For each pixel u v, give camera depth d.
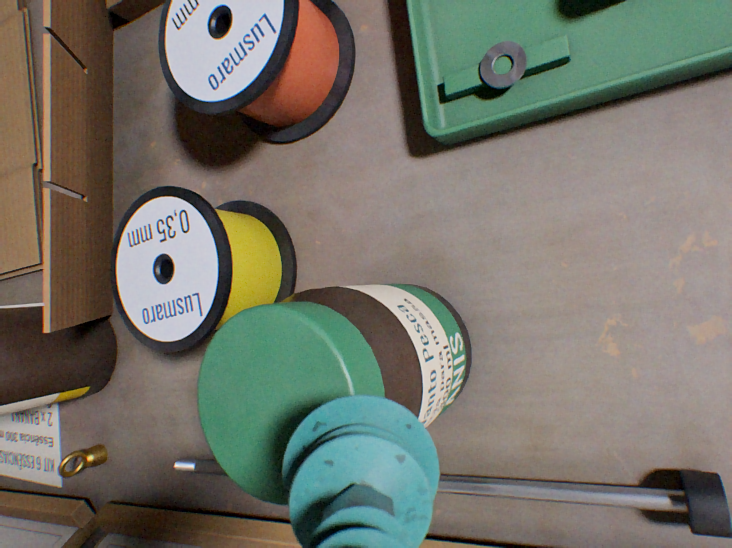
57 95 0.250
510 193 0.216
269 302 0.268
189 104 0.229
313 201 0.263
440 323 0.193
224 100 0.219
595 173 0.200
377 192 0.246
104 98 0.321
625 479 0.195
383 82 0.244
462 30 0.221
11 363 0.275
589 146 0.201
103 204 0.321
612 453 0.197
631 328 0.194
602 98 0.190
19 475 0.395
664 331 0.189
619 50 0.192
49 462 0.376
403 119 0.239
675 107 0.187
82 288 0.286
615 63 0.193
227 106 0.218
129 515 0.306
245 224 0.257
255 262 0.249
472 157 0.223
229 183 0.291
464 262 0.225
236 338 0.143
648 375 0.192
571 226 0.204
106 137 0.326
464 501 0.226
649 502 0.179
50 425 0.375
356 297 0.158
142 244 0.244
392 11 0.241
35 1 0.383
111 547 0.307
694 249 0.184
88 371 0.319
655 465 0.191
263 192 0.279
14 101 0.384
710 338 0.182
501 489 0.206
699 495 0.168
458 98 0.222
